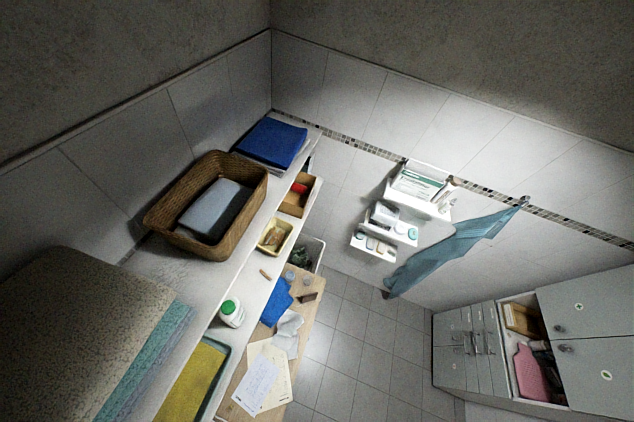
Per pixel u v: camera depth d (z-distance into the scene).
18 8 0.290
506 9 0.621
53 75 0.344
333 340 2.032
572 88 0.696
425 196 1.111
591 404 0.962
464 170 1.021
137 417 0.436
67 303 0.347
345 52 0.837
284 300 1.324
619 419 0.880
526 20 0.623
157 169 0.589
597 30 0.594
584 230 1.041
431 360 2.078
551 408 1.110
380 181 1.247
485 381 1.459
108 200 0.492
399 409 1.822
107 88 0.419
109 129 0.440
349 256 2.078
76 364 0.311
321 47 0.842
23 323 0.324
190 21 0.531
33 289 0.351
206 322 0.549
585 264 1.188
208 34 0.595
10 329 0.318
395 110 0.924
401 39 0.750
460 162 0.998
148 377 0.431
